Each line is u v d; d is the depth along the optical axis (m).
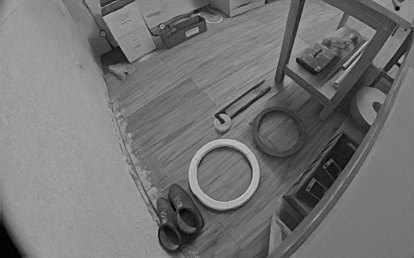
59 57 0.664
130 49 1.400
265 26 1.820
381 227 0.167
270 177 0.940
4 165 0.159
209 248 0.714
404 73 0.367
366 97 1.148
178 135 1.079
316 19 1.977
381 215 0.176
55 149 0.382
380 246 0.152
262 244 0.731
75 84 0.751
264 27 1.807
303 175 0.905
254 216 0.817
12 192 0.150
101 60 1.533
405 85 0.317
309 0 2.336
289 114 1.156
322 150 0.989
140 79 1.361
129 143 1.030
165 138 1.064
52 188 0.286
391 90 0.357
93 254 0.270
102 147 0.721
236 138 1.077
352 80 0.778
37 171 0.262
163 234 0.644
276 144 1.056
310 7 2.182
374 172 0.213
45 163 0.307
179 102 1.228
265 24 1.846
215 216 0.812
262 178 0.937
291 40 0.982
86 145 0.588
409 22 0.398
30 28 0.427
